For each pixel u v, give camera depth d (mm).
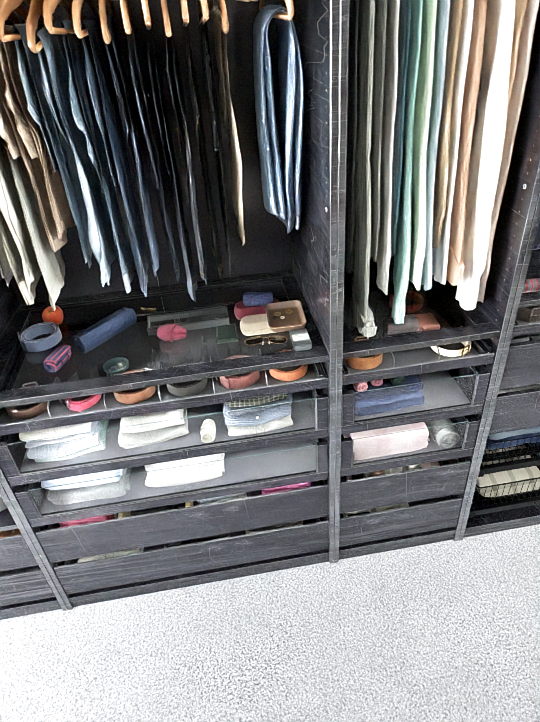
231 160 1426
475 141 1309
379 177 1260
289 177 1363
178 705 1652
